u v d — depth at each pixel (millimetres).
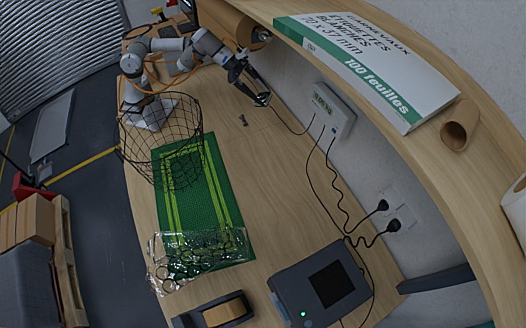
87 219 1674
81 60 2546
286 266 711
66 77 2584
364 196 790
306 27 332
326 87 718
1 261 882
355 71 266
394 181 615
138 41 657
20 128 2355
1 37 1359
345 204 818
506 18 141
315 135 960
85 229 1627
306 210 809
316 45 299
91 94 2564
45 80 2366
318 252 573
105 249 1553
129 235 1624
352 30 340
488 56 217
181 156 924
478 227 175
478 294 354
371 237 750
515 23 129
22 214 1244
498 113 225
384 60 289
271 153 932
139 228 769
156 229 770
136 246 1583
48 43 1984
